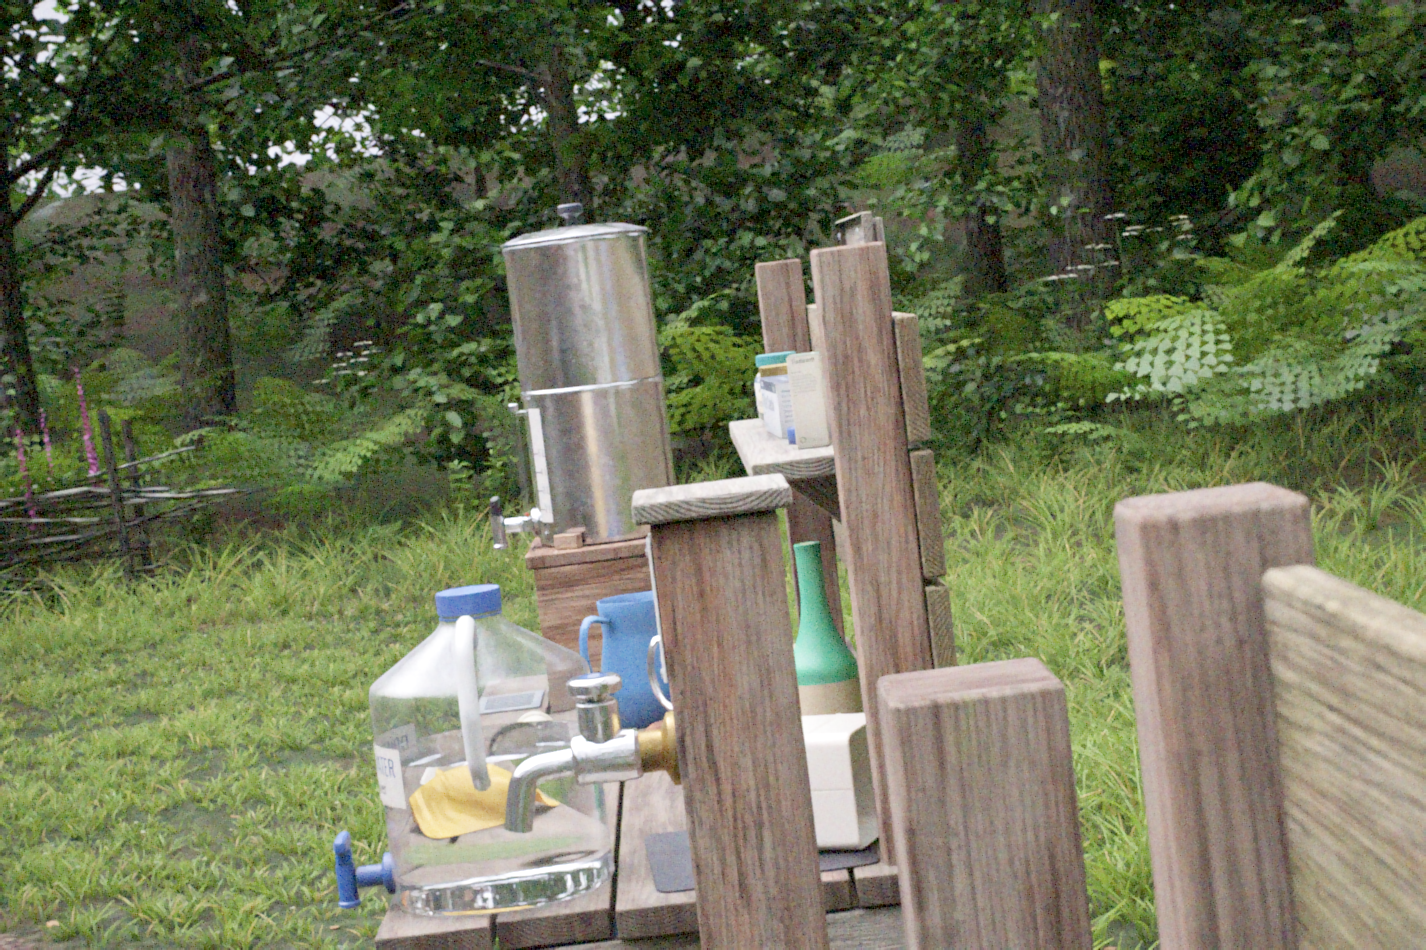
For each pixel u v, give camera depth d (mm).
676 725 1984
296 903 6289
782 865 1992
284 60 19251
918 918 1291
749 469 2658
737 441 3051
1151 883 5322
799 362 2708
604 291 3742
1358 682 632
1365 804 639
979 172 16053
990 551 11407
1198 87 18582
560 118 27644
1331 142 15507
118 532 13693
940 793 1286
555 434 3767
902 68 15638
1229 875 737
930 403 15589
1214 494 757
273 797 7768
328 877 6545
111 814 7786
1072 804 1288
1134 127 20277
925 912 1290
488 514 14709
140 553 13983
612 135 27213
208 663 11120
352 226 27695
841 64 26774
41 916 6434
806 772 1989
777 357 3313
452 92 18865
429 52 28450
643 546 3730
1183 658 732
